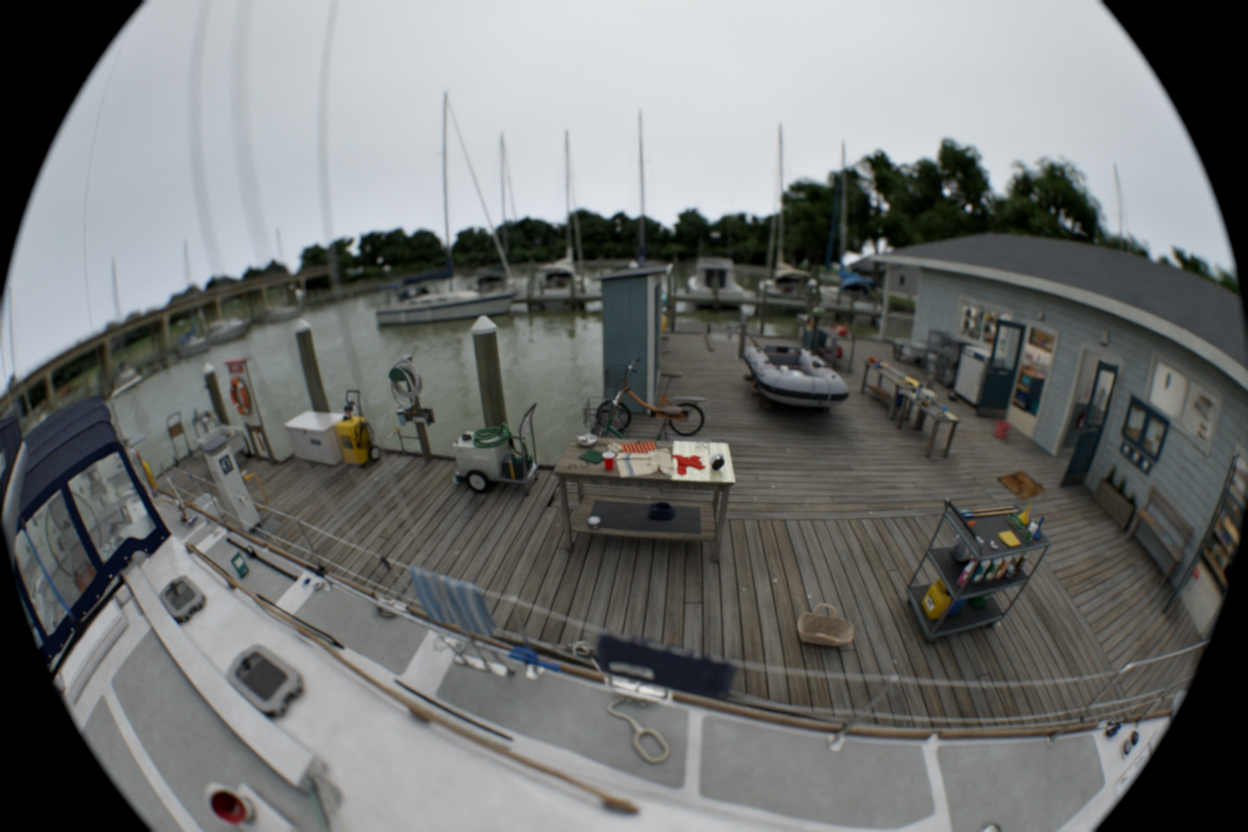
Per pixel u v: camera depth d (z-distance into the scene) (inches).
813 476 172.68
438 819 26.50
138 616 28.45
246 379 154.56
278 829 12.54
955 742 35.16
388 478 173.80
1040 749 20.51
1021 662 58.06
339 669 46.18
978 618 75.27
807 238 1917.57
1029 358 274.63
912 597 91.25
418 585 64.91
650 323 221.32
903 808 28.12
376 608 76.75
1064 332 147.49
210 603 45.60
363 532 134.68
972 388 244.95
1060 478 137.25
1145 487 66.08
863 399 264.67
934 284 325.23
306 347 186.95
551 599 112.23
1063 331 148.49
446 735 40.60
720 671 47.57
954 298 291.09
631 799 34.59
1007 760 24.23
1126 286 86.17
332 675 44.33
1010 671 57.65
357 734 35.41
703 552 131.21
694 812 32.40
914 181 871.11
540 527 145.25
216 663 33.54
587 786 34.32
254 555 84.61
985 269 216.37
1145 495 65.12
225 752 19.23
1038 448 174.05
